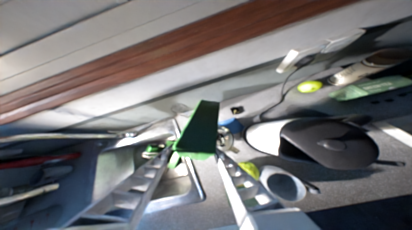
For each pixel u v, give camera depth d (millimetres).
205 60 208
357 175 252
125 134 403
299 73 398
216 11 133
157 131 450
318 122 148
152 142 605
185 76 240
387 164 247
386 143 268
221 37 158
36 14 117
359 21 213
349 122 142
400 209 695
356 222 709
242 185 278
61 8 117
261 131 226
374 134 282
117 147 482
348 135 132
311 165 280
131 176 53
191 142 82
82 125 352
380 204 724
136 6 110
